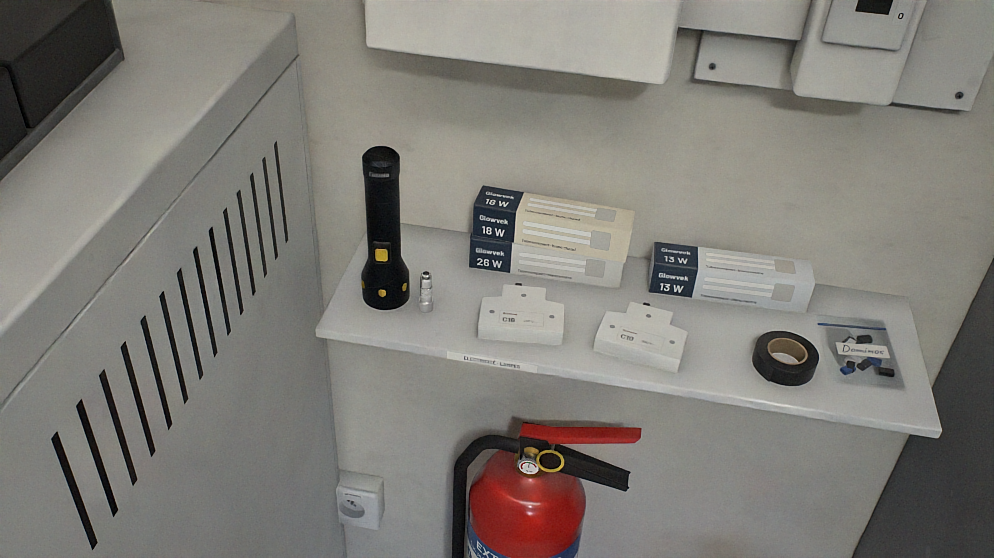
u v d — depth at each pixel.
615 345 0.902
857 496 1.207
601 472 1.128
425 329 0.930
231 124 0.805
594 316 0.957
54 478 0.617
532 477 1.126
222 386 0.872
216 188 0.794
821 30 0.773
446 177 1.025
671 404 1.170
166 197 0.710
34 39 0.691
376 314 0.944
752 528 1.283
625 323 0.923
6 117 0.659
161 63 0.813
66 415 0.619
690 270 0.965
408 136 1.002
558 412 1.216
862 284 1.009
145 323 0.706
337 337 0.925
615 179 0.987
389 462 1.344
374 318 0.940
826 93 0.805
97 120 0.731
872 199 0.945
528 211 0.960
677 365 0.890
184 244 0.751
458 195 1.037
